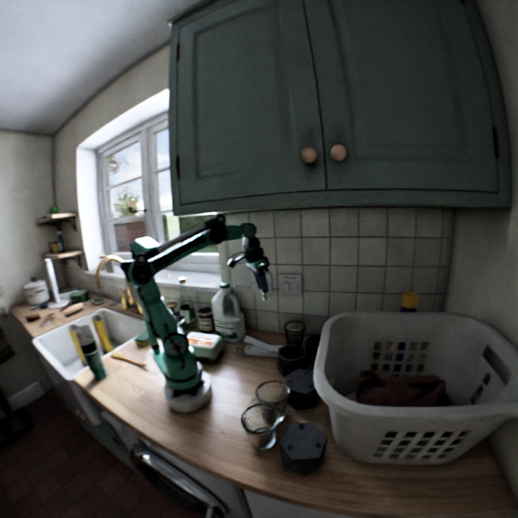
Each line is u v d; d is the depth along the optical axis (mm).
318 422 446
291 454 315
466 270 496
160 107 1024
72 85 878
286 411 494
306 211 755
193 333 801
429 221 604
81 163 1293
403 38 297
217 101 490
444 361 429
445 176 345
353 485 272
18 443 737
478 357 341
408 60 311
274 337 873
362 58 347
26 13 317
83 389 533
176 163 563
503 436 217
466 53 250
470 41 235
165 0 528
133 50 783
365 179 412
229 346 824
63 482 630
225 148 512
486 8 176
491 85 248
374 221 677
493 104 259
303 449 323
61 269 1605
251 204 516
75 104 1083
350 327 526
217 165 531
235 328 832
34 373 1231
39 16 361
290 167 464
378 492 245
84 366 935
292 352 696
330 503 246
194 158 547
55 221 1474
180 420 464
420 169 363
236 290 930
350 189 433
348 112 391
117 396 520
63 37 521
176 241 446
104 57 760
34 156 1254
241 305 937
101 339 1041
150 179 1252
